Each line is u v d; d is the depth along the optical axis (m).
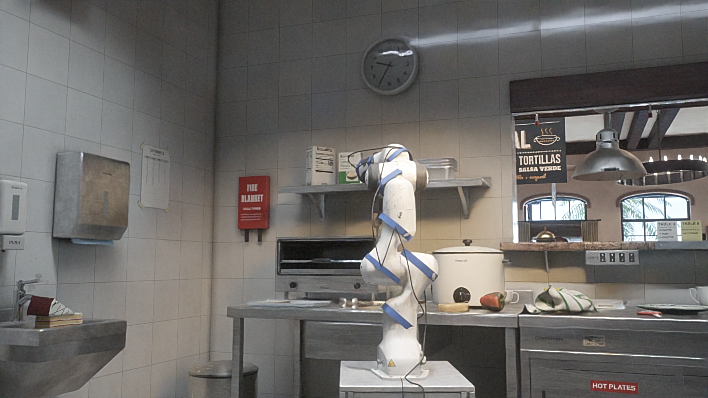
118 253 2.833
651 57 2.851
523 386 2.260
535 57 3.031
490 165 3.052
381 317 2.437
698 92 2.748
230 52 3.638
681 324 2.081
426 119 3.188
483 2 3.148
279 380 3.321
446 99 3.162
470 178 2.795
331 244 3.231
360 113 3.317
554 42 3.007
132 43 2.974
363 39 3.354
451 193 3.104
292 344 3.316
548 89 2.970
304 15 3.494
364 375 1.991
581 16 2.976
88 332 2.161
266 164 3.481
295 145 3.430
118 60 2.880
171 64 3.251
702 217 15.574
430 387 1.818
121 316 2.837
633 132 13.022
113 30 2.857
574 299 2.285
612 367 2.170
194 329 3.355
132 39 2.975
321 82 3.415
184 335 3.271
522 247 2.835
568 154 15.556
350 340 2.477
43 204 2.453
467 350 3.000
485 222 3.032
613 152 2.863
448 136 3.139
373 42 3.333
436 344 2.666
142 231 2.991
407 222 2.056
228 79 3.624
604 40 2.929
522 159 6.528
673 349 2.108
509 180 3.013
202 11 3.537
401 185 2.073
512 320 2.267
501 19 3.107
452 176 2.954
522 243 2.838
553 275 2.900
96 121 2.735
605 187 16.416
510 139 3.032
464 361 3.000
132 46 2.973
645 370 2.134
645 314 2.264
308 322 2.547
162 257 3.125
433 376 1.976
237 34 3.634
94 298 2.687
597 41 2.939
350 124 3.330
